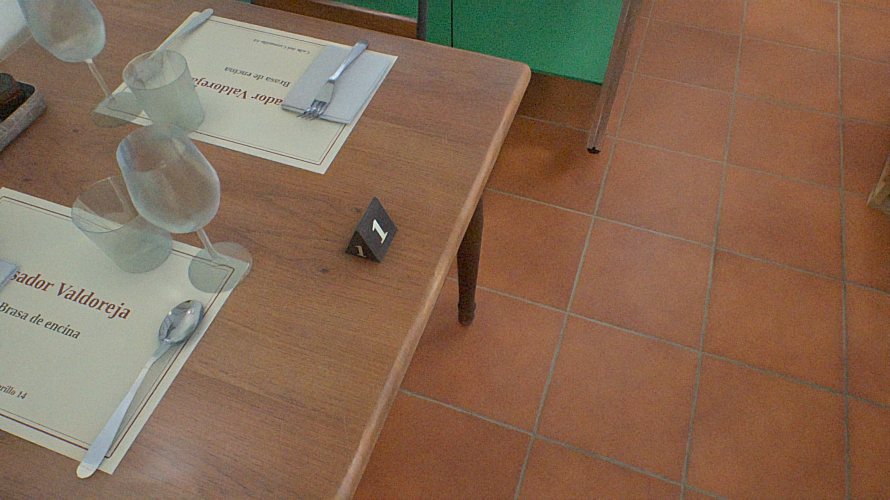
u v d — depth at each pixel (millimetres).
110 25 1007
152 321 686
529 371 1453
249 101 896
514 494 1293
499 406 1404
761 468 1320
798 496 1287
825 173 1810
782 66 2093
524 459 1335
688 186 1784
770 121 1938
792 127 1922
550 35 1824
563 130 1921
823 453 1338
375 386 641
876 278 1597
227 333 678
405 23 1089
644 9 2289
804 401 1406
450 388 1430
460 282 1362
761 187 1780
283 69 937
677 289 1582
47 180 811
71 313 693
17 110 844
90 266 729
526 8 1903
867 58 2115
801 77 2060
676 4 2306
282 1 1143
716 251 1650
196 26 1002
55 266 730
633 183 1792
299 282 716
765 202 1747
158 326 682
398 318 687
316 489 581
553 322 1529
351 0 1934
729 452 1340
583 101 1998
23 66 947
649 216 1721
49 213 777
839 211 1727
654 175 1810
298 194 794
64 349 667
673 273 1610
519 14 1885
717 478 1309
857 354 1473
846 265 1621
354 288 710
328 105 879
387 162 825
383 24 1105
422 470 1323
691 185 1786
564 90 2030
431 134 856
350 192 795
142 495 579
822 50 2142
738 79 2056
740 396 1414
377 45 972
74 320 687
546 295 1574
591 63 1747
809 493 1290
